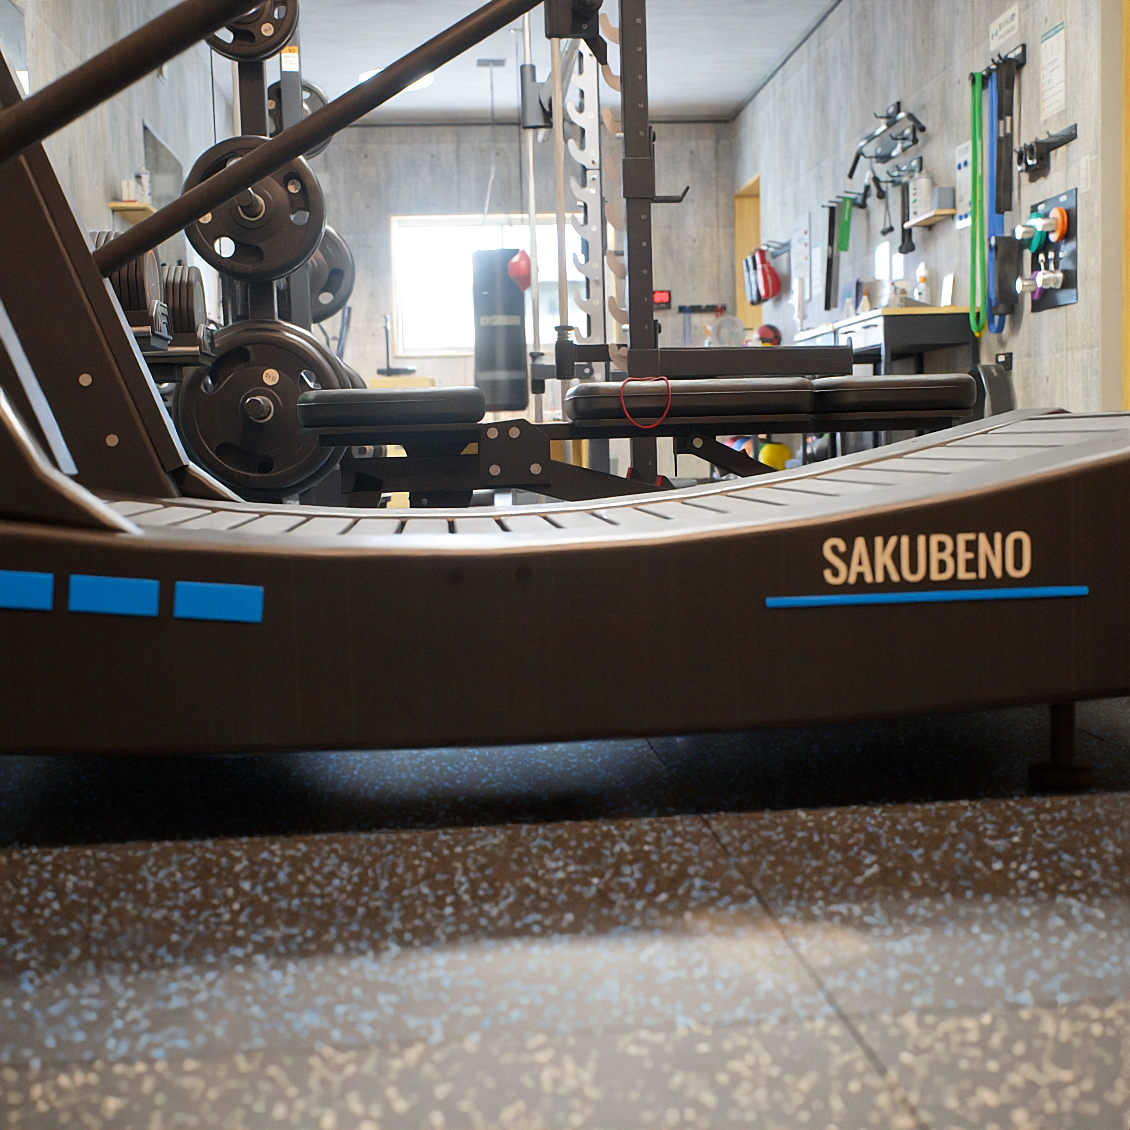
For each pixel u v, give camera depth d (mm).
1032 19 5743
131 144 7117
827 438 8061
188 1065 904
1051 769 1535
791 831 1396
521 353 9758
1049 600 1448
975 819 1420
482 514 2061
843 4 8318
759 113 10520
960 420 6314
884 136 7655
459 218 11457
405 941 1118
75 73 1405
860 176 8107
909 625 1439
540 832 1419
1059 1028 921
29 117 1401
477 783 1632
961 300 6622
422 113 11137
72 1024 975
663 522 1561
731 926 1131
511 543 1413
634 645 1418
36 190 2045
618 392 2966
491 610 1404
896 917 1140
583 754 1767
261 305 3968
